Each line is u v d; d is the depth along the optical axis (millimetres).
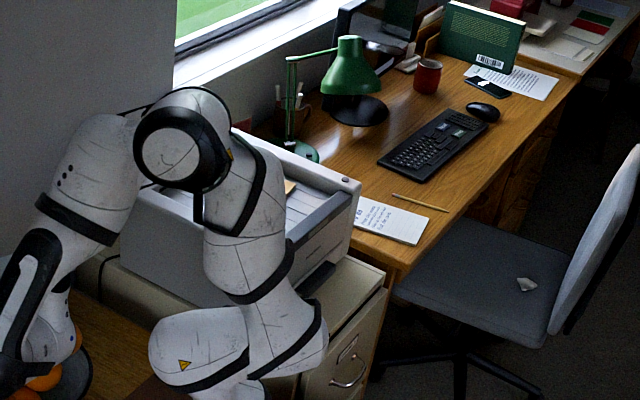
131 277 1793
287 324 1160
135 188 1112
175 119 997
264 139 2289
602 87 4163
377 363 2607
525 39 3148
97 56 1671
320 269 1801
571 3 3478
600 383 2740
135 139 1008
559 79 2906
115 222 1114
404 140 2363
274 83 2368
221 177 1047
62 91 1625
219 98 1150
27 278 1075
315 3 2515
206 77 2014
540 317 2270
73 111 1678
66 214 1080
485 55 2873
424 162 2266
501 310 2263
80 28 1595
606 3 3632
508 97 2727
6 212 1632
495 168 2332
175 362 1133
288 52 2362
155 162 1003
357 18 2142
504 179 2751
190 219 1637
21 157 1604
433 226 2054
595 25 3378
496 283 2352
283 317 1154
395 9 2360
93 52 1655
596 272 2095
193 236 1638
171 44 1868
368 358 2035
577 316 2143
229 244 1097
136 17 1724
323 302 1809
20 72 1509
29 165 1633
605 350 2879
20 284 1078
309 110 2327
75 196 1078
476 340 2664
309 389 1706
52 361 1180
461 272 2370
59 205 1084
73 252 1088
